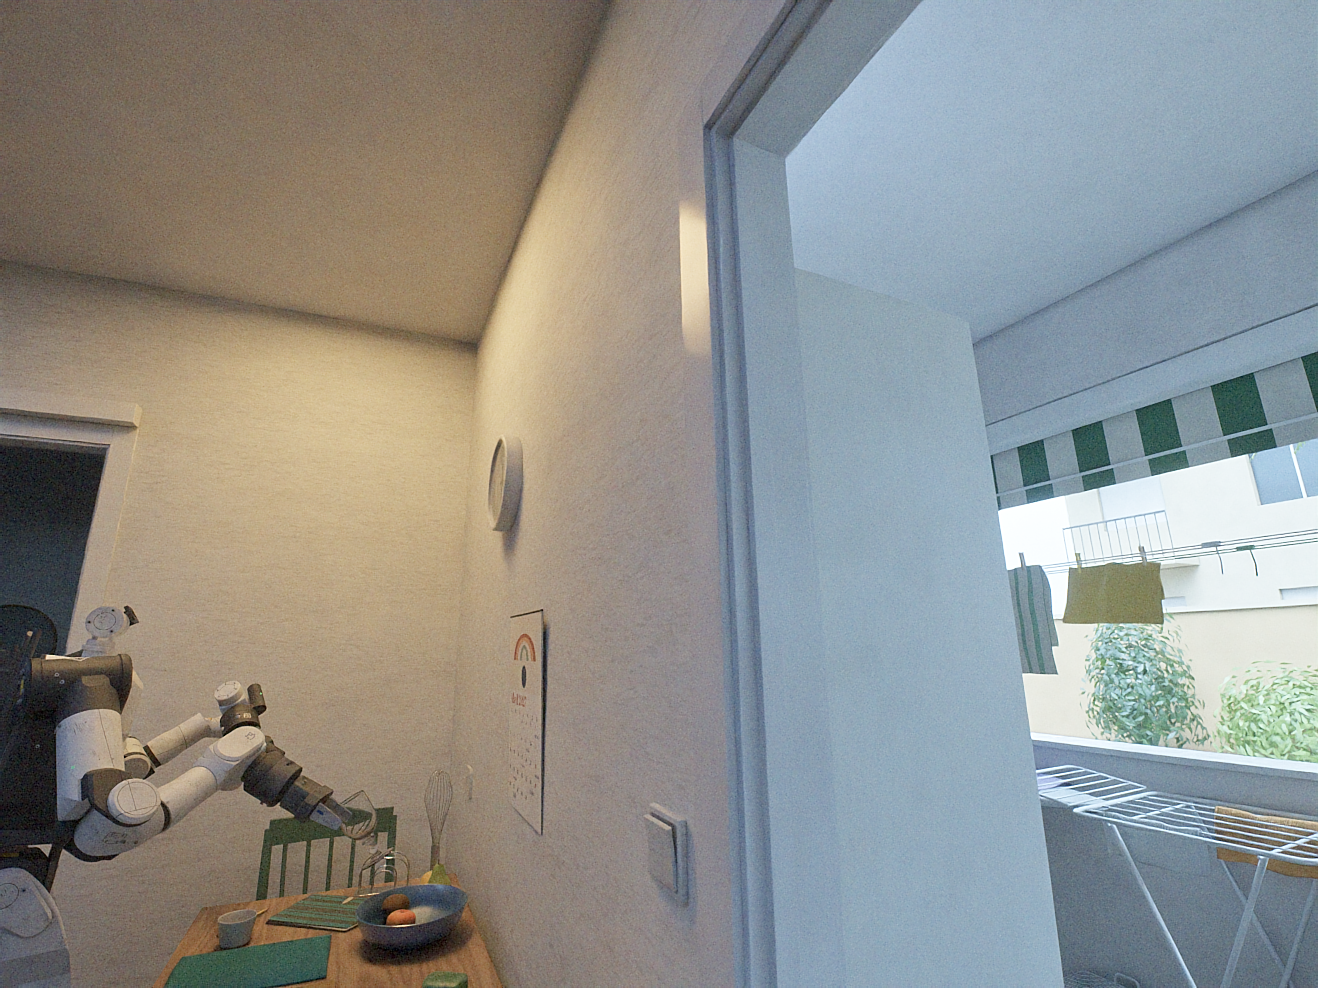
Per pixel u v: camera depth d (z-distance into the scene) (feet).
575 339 4.147
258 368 7.806
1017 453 8.734
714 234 2.411
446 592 8.151
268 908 5.109
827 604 2.599
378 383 8.401
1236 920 5.834
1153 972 6.408
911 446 3.044
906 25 4.456
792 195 6.195
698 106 2.578
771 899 1.811
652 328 2.917
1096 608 6.820
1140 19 4.385
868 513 2.818
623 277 3.369
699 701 2.109
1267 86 4.910
